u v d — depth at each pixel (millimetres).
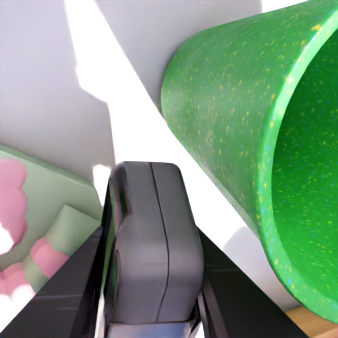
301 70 103
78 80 192
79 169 201
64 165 199
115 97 199
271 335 118
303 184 185
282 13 135
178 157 215
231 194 134
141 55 198
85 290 134
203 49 167
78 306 127
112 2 189
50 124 193
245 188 119
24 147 192
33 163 182
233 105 126
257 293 131
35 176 183
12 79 184
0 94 184
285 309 258
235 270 139
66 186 188
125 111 202
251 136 113
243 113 119
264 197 107
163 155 212
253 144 112
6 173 177
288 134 206
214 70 146
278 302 255
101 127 200
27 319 123
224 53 146
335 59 181
